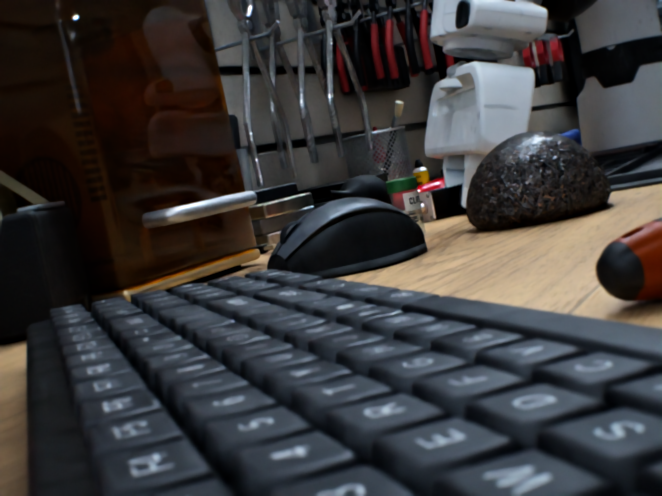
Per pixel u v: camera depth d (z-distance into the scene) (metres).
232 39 1.122
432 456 0.121
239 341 0.244
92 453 0.159
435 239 0.635
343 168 1.328
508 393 0.147
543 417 0.132
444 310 0.242
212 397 0.179
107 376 0.225
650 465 0.111
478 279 0.416
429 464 0.119
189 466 0.134
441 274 0.457
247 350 0.227
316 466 0.125
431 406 0.147
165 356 0.238
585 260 0.407
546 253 0.454
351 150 1.220
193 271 0.653
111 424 0.169
